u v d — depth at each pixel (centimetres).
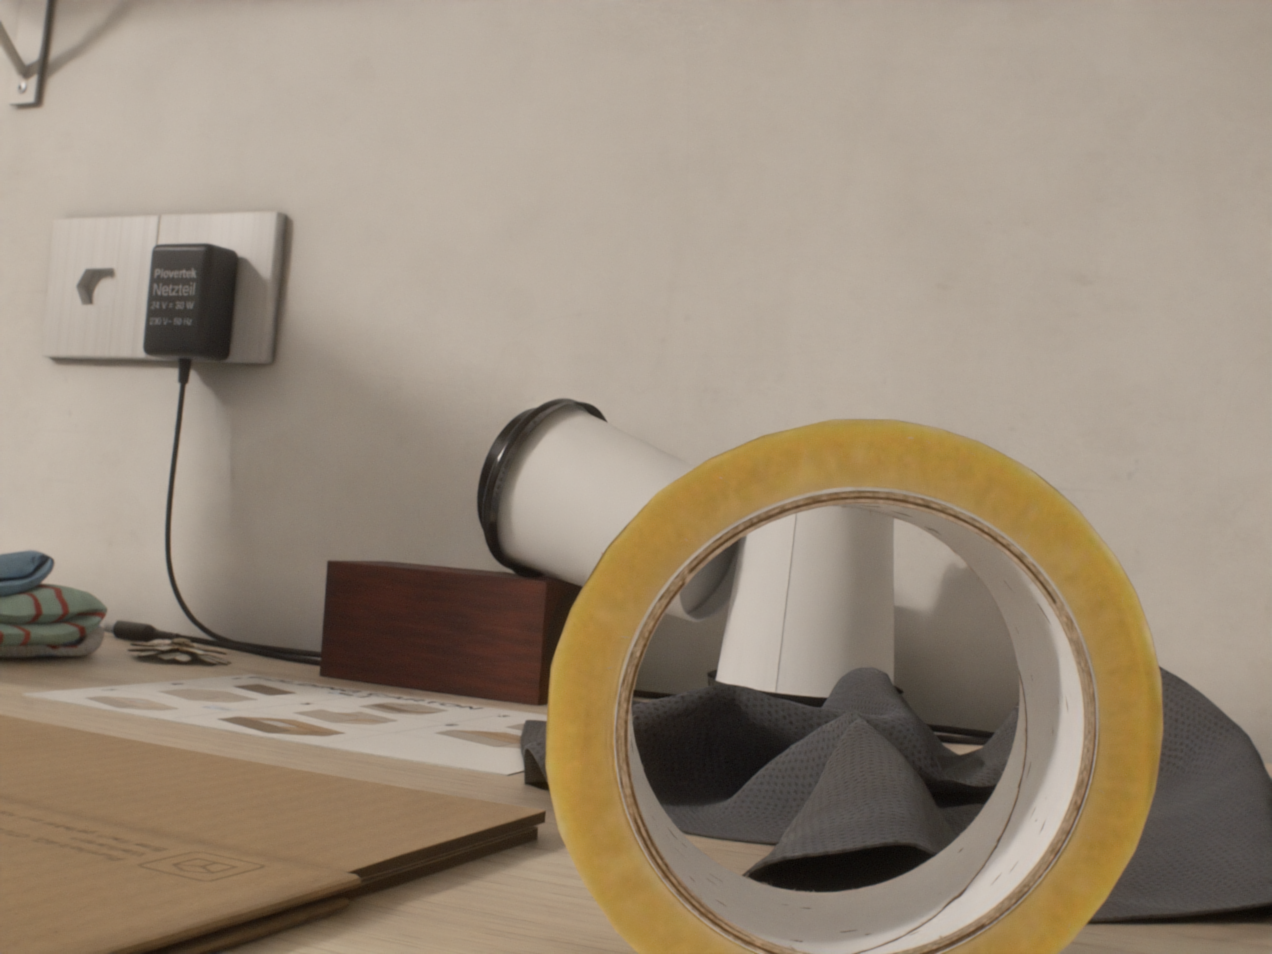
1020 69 73.7
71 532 94.4
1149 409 70.9
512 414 83.2
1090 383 72.0
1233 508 69.3
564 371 82.1
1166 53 71.1
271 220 88.5
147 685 65.0
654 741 47.1
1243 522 69.1
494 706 68.8
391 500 85.7
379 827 37.4
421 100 86.2
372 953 29.2
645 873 26.3
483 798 46.5
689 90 80.2
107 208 94.4
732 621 67.1
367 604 73.8
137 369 92.9
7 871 29.4
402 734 57.7
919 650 74.5
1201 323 70.1
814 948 26.7
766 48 78.7
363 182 87.3
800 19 78.0
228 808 37.9
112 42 95.1
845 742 42.0
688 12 80.4
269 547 88.7
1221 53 70.1
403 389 85.8
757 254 78.4
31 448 95.9
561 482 68.8
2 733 45.3
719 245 79.2
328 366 87.7
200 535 90.6
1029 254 73.3
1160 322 70.9
